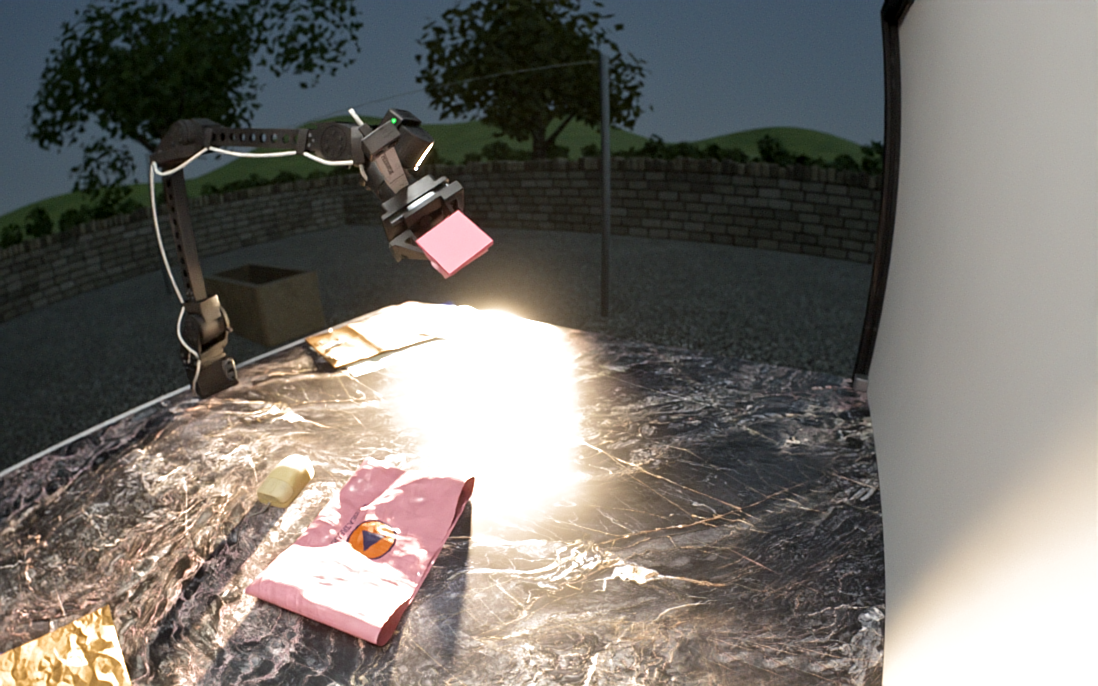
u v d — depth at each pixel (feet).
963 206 1.149
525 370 3.175
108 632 0.998
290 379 3.088
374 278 18.169
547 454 2.246
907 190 1.997
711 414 2.532
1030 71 0.574
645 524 1.753
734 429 2.369
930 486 1.140
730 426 2.400
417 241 1.815
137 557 1.382
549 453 2.253
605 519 1.795
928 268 1.564
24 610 0.903
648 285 15.797
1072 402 0.471
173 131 2.114
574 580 1.501
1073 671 0.237
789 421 2.398
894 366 1.987
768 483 1.920
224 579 1.385
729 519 1.733
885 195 2.295
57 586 1.091
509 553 1.634
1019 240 0.741
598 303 13.902
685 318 12.426
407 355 3.467
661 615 1.330
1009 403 0.730
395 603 1.340
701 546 1.610
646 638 1.250
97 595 1.134
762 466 2.043
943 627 0.720
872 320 2.584
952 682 0.561
